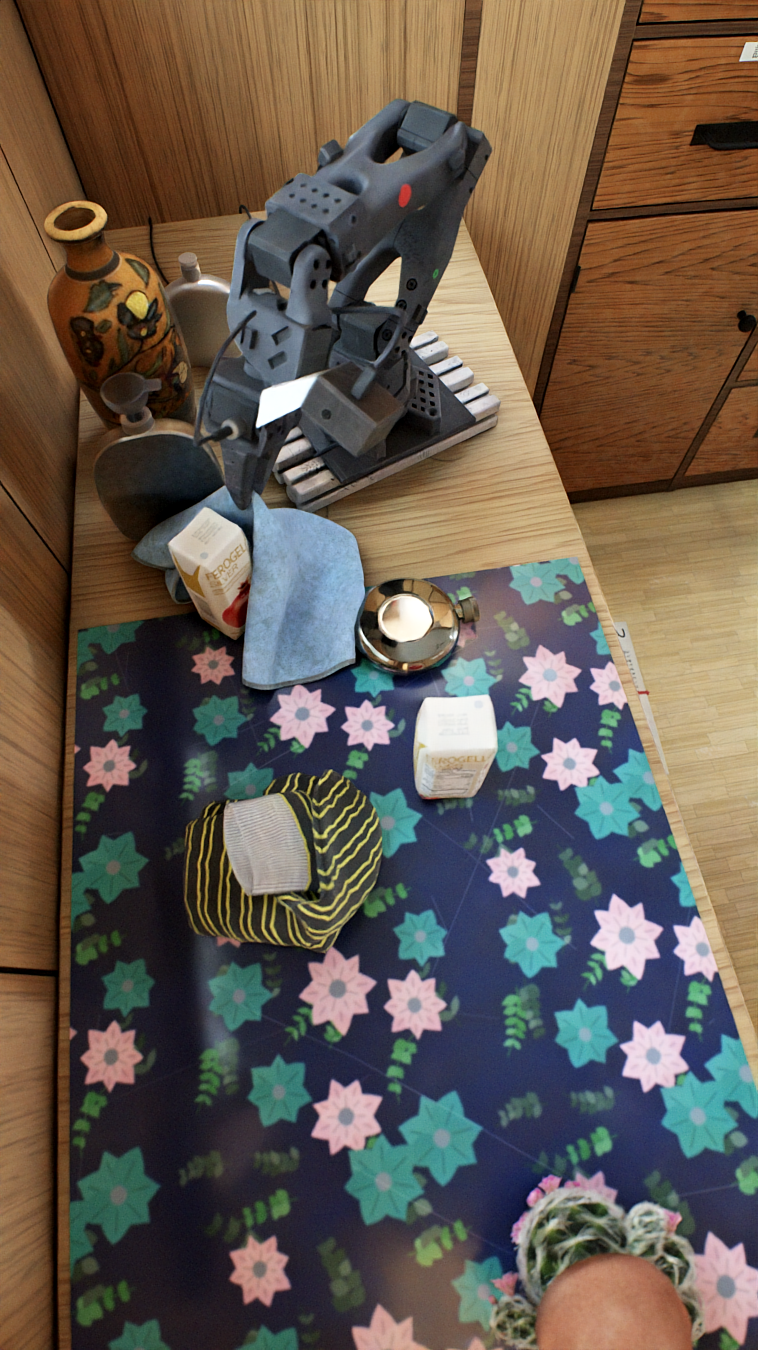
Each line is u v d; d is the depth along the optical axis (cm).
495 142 81.4
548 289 101.2
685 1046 41.2
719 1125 39.3
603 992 42.6
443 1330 35.4
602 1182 38.2
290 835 41.4
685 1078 40.5
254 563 48.2
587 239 94.8
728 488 153.1
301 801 43.3
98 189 78.8
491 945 43.9
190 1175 38.6
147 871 46.2
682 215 93.7
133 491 52.5
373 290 72.2
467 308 70.8
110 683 52.3
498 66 74.0
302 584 54.0
